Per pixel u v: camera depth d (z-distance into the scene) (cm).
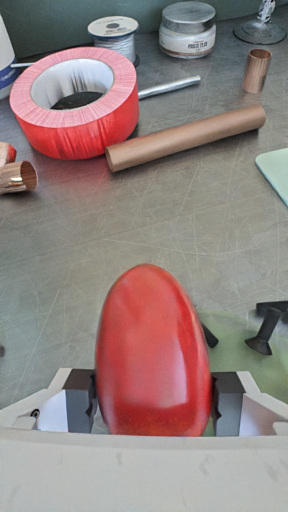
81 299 21.2
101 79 31.0
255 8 44.2
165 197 25.8
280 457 6.3
